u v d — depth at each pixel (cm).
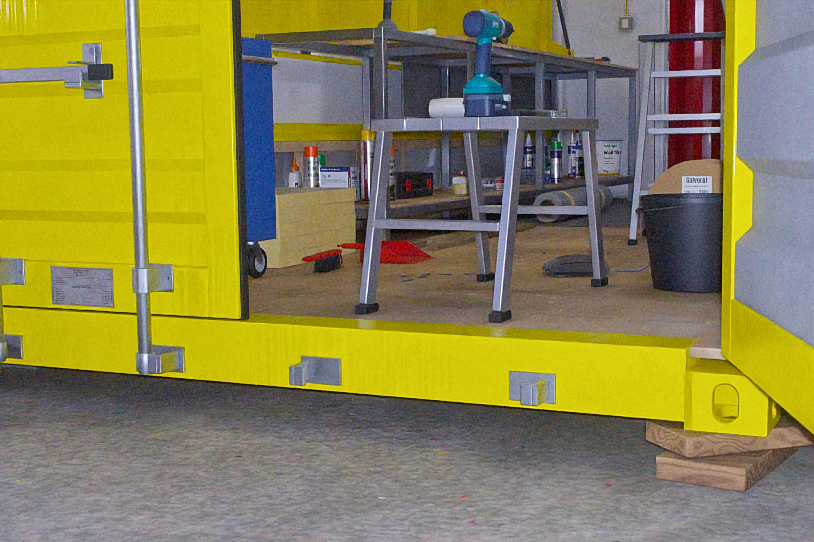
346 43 553.5
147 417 301.2
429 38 505.8
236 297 288.3
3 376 357.6
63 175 307.9
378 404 312.2
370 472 248.3
